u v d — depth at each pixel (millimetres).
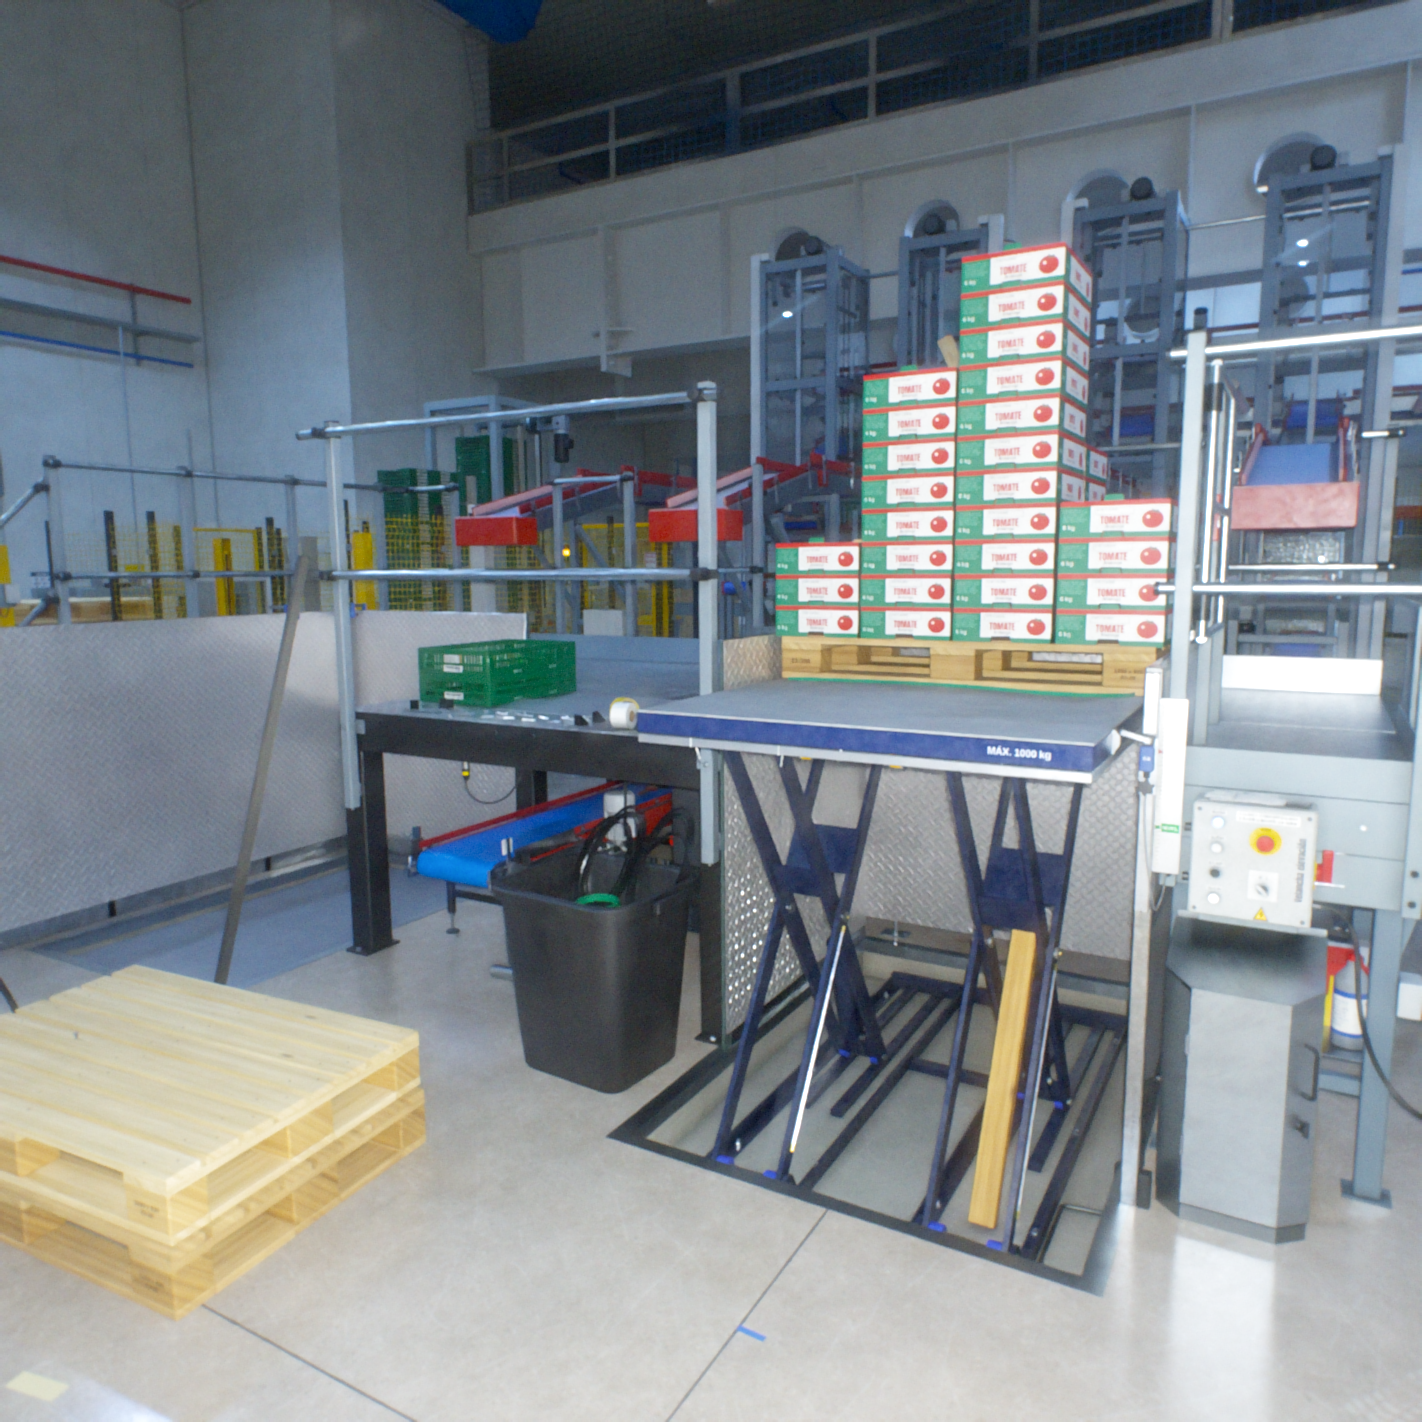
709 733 2749
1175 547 3117
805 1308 2300
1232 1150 2518
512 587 10467
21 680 4500
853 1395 2058
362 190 14131
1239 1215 2529
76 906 4762
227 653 5346
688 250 14368
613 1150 2927
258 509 15373
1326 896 2619
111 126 14145
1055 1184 3012
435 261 15349
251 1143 2452
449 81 15369
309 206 14107
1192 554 2637
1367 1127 2645
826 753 2589
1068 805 4068
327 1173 2644
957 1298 2327
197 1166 2320
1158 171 11407
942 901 4375
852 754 2554
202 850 5292
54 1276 2423
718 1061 3450
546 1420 2004
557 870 3597
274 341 14768
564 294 15473
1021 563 3175
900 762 2495
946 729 2472
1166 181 11381
